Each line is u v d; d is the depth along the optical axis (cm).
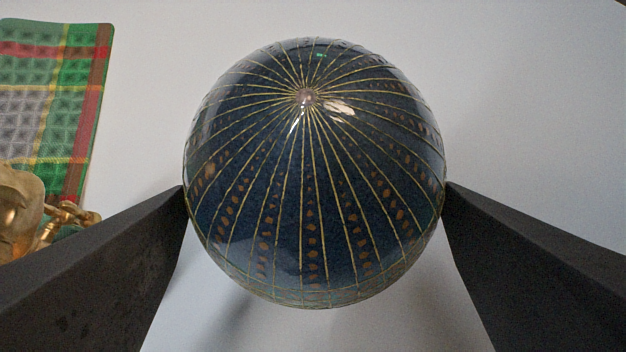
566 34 20.7
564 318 5.7
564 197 18.2
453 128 19.5
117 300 7.0
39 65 21.2
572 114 19.4
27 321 5.1
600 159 18.6
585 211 18.0
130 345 7.5
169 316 17.5
